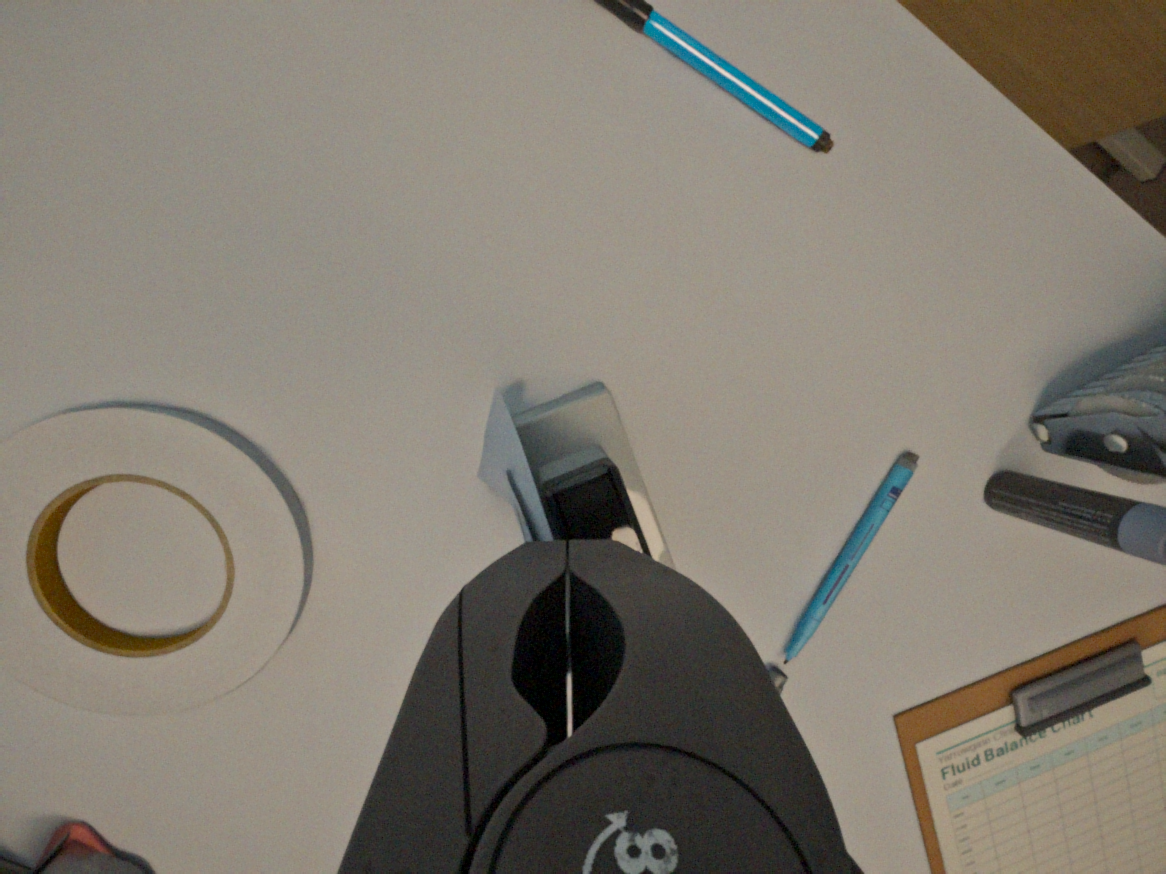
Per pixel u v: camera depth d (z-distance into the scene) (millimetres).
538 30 231
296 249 231
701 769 74
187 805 261
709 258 255
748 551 280
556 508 188
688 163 247
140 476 225
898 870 324
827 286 265
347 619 258
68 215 219
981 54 493
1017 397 288
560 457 237
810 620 282
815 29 246
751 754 76
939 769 312
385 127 229
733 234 255
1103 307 286
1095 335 288
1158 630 320
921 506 290
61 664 232
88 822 256
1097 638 315
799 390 271
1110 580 313
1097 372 292
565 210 243
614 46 236
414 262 238
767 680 90
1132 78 441
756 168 252
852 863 74
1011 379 286
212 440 227
